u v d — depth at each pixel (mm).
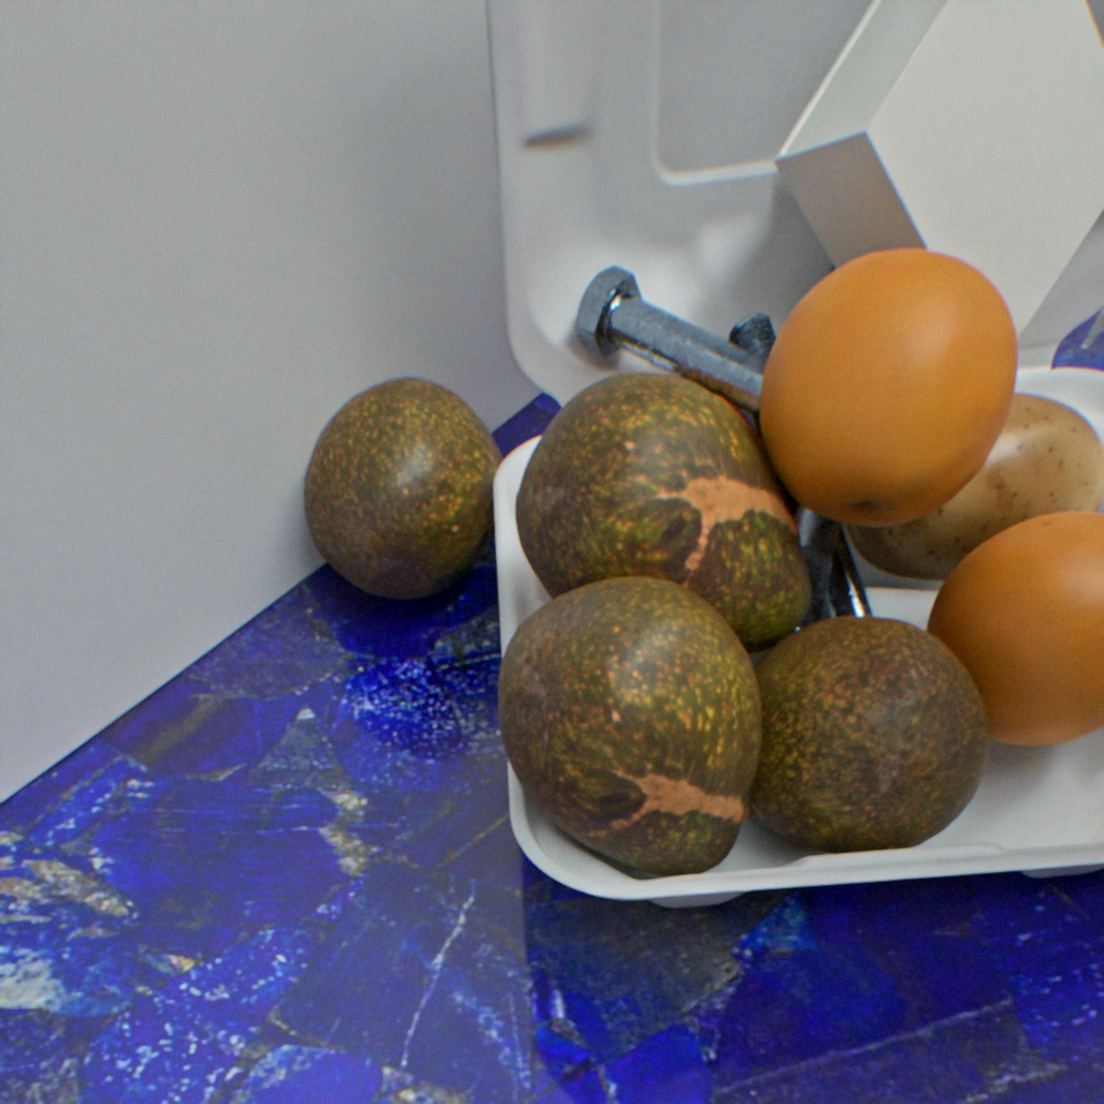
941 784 432
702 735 401
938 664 431
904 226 459
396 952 484
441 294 579
